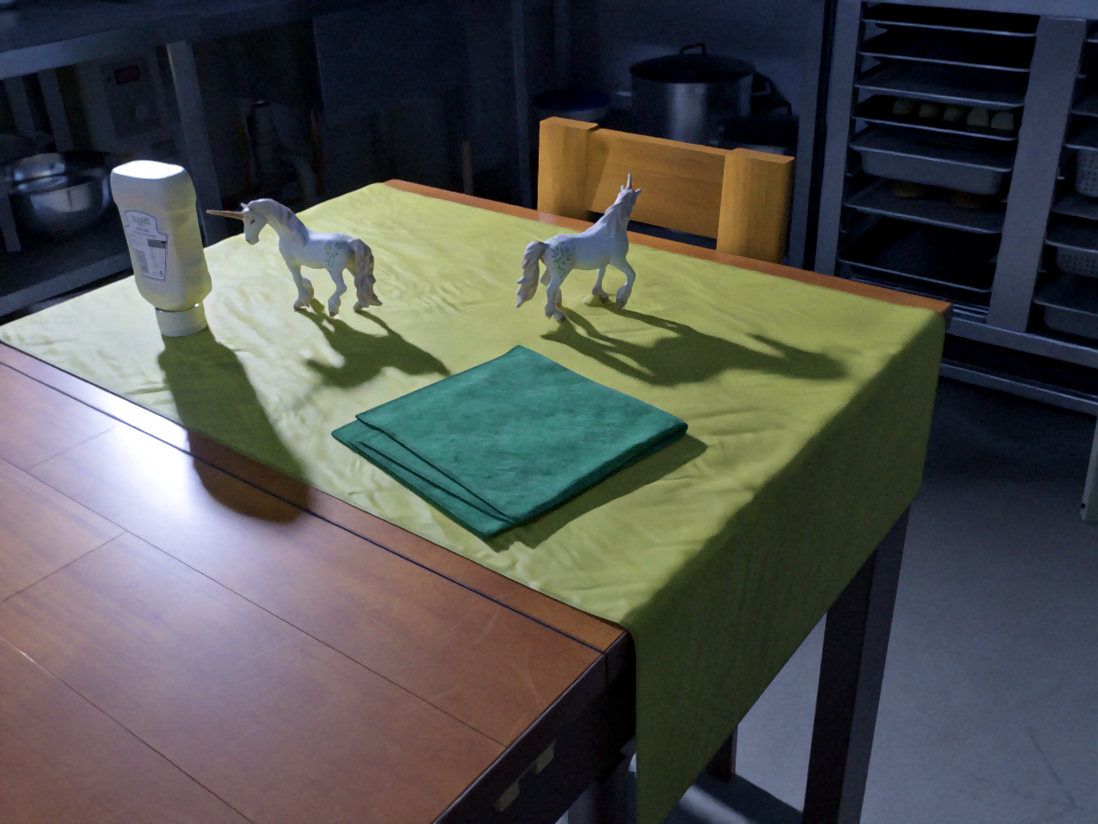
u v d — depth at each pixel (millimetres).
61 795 509
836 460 796
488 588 634
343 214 1217
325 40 2211
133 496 731
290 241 957
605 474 728
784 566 766
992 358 2318
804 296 981
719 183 1083
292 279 1054
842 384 831
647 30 3245
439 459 742
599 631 598
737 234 1085
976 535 1925
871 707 1172
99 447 789
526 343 913
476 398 816
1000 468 2110
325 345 922
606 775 957
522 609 616
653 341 910
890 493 942
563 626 602
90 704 560
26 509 721
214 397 847
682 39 3187
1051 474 2086
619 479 729
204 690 567
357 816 493
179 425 813
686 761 712
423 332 939
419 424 784
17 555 676
